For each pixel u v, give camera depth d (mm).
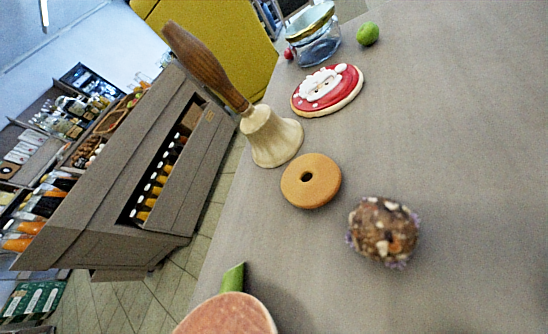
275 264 143
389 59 185
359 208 100
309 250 134
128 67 4149
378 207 91
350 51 232
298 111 217
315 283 119
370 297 99
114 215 967
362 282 105
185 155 1275
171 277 1285
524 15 126
